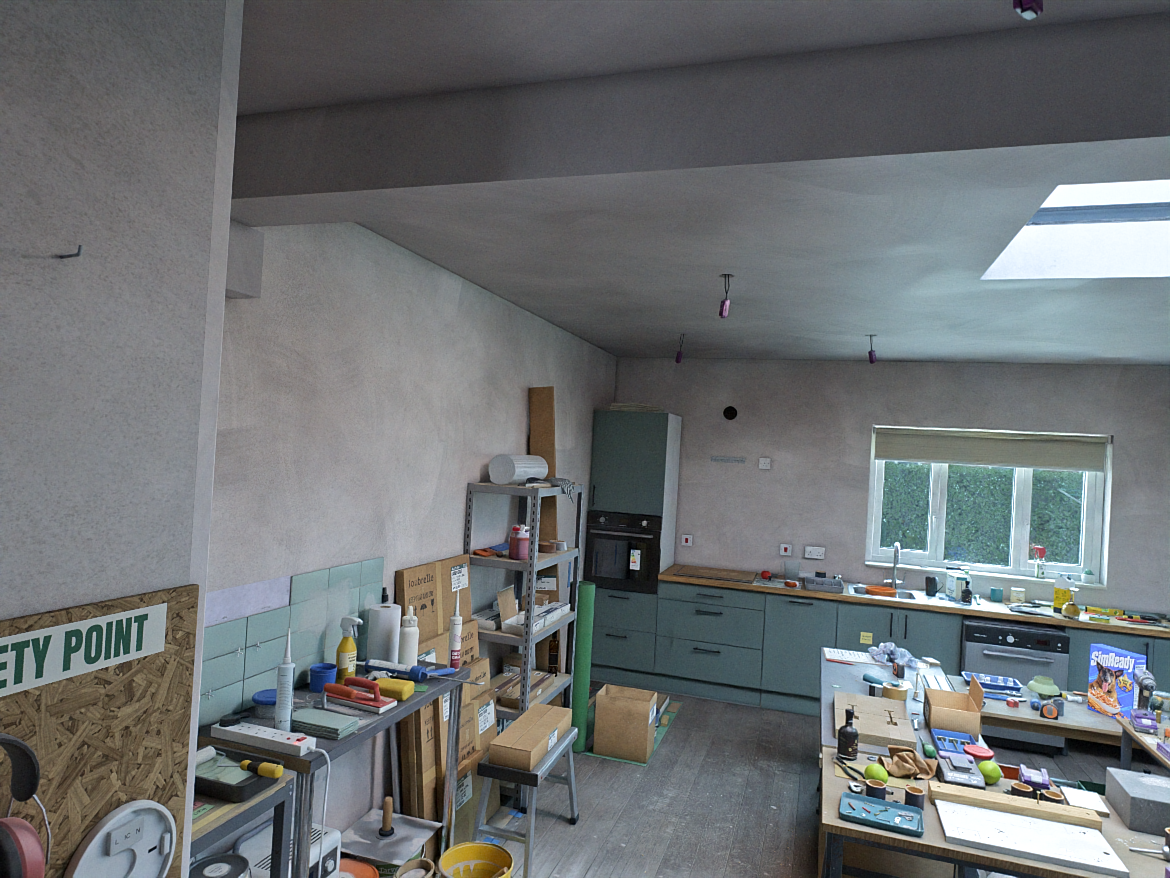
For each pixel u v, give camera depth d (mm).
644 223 2631
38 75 753
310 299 2610
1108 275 2982
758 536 5967
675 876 3183
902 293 3460
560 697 4426
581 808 3739
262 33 1520
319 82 1717
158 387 906
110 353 844
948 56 1390
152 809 908
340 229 2748
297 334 2556
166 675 924
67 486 804
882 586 5634
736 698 5466
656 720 4608
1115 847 2014
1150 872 1895
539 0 1353
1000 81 1361
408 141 1760
